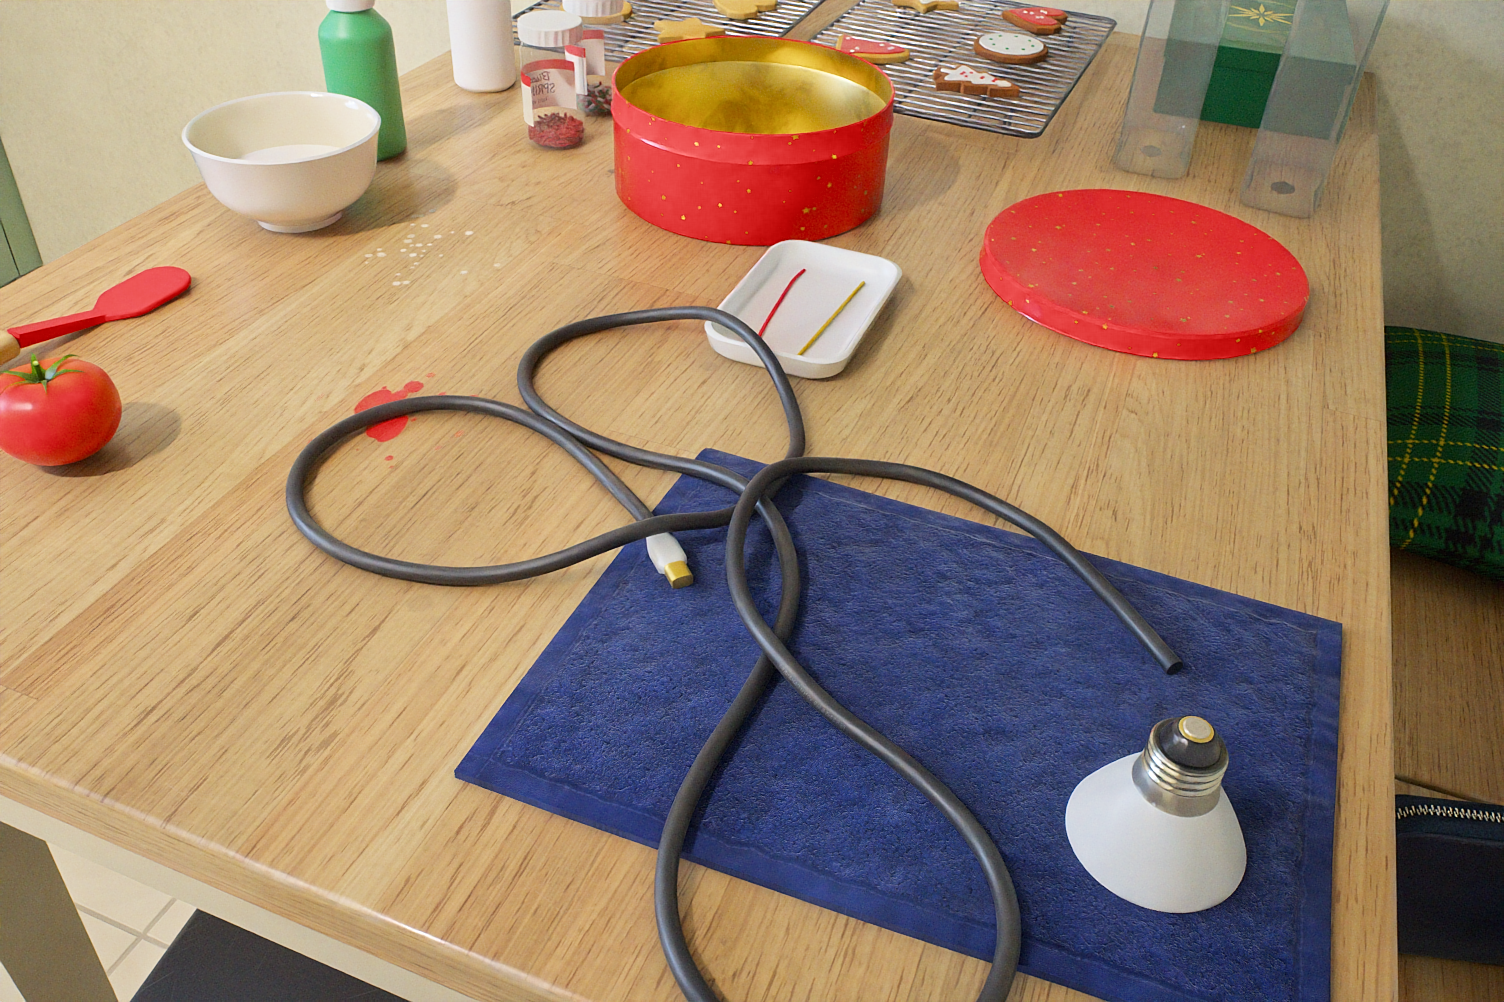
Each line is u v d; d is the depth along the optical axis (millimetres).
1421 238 1223
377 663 499
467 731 473
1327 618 543
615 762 458
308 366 670
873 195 832
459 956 400
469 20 961
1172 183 912
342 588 533
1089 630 525
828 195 795
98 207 1921
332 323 706
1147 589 547
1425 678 924
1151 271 765
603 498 589
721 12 1121
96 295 721
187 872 444
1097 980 396
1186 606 539
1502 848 665
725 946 405
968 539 569
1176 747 404
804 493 592
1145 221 822
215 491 581
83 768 451
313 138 834
